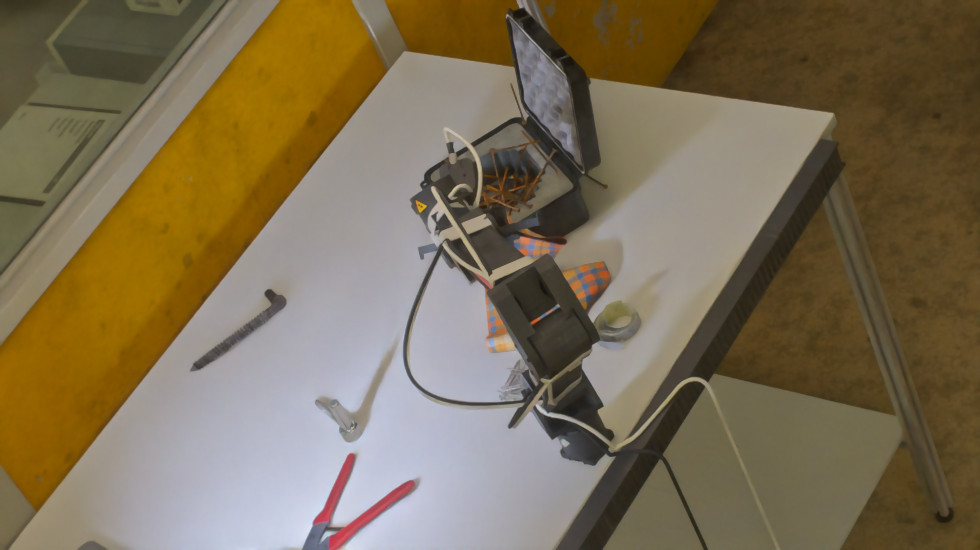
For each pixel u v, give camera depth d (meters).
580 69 3.075
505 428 2.984
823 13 4.812
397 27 4.080
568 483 2.875
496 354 3.089
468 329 3.145
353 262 3.336
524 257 2.609
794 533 3.564
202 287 3.764
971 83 4.494
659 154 3.261
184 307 3.736
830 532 3.540
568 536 2.817
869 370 4.058
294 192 3.507
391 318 3.219
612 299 3.084
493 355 3.090
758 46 4.812
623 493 2.859
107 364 3.611
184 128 3.674
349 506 2.985
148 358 3.684
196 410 3.229
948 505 3.751
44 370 3.502
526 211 3.173
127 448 3.225
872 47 4.678
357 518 2.946
